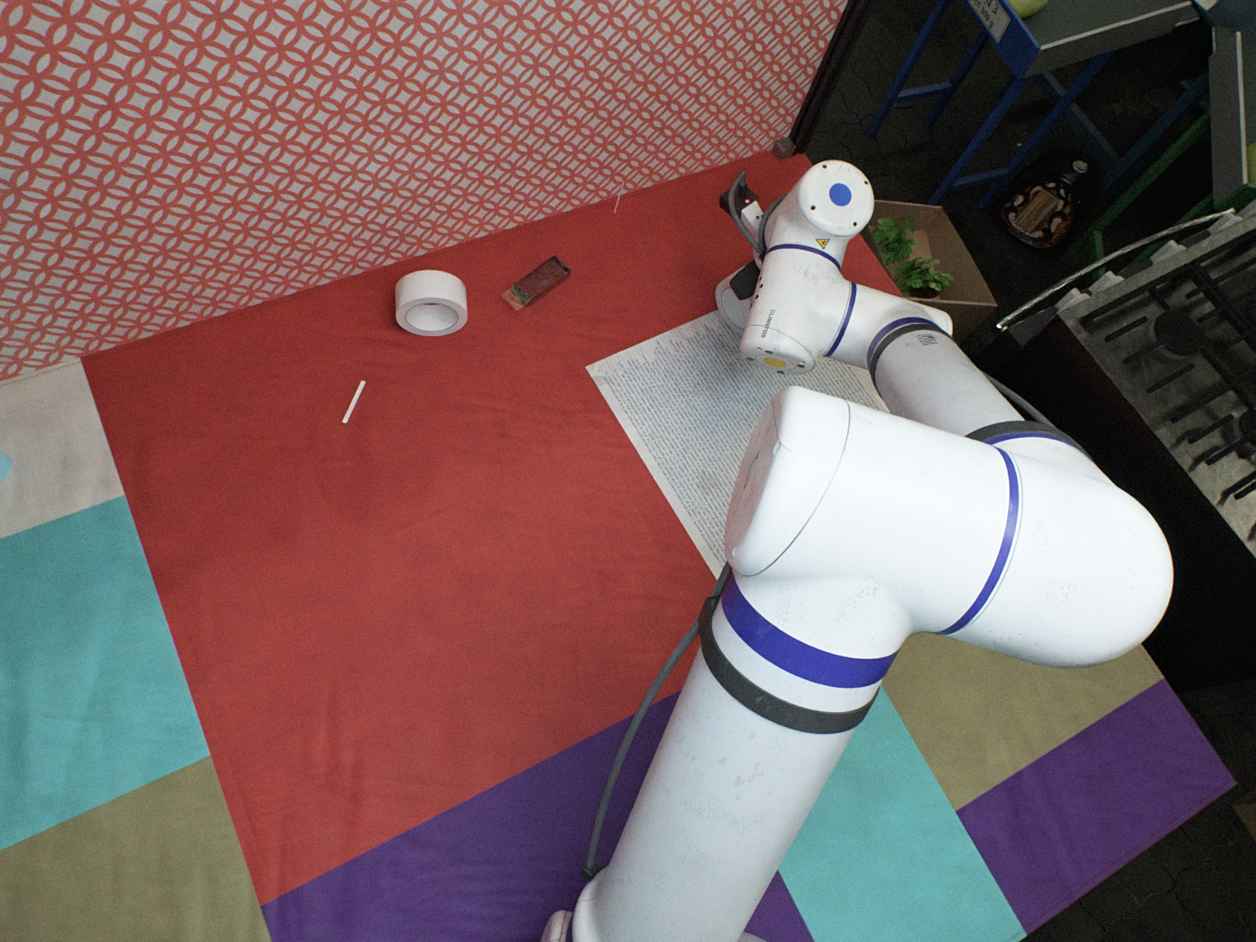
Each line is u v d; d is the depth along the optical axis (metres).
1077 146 2.861
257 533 1.167
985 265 2.589
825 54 1.409
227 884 1.001
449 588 1.178
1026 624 0.523
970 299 2.351
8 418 1.175
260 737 1.068
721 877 0.648
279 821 1.035
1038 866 1.156
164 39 0.875
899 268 2.481
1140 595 0.514
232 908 0.993
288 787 1.051
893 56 2.893
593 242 1.447
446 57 1.061
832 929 1.085
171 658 1.088
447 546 1.201
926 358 0.862
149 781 1.030
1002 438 0.631
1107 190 2.685
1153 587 0.517
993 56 2.974
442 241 1.378
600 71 1.207
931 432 0.541
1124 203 2.382
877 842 1.135
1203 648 1.388
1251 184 1.896
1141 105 2.996
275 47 0.941
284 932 0.991
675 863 0.657
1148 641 1.483
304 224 1.201
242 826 1.027
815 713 0.568
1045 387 1.447
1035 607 0.516
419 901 1.025
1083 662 0.542
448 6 0.998
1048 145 2.841
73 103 0.890
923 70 2.889
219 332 1.274
